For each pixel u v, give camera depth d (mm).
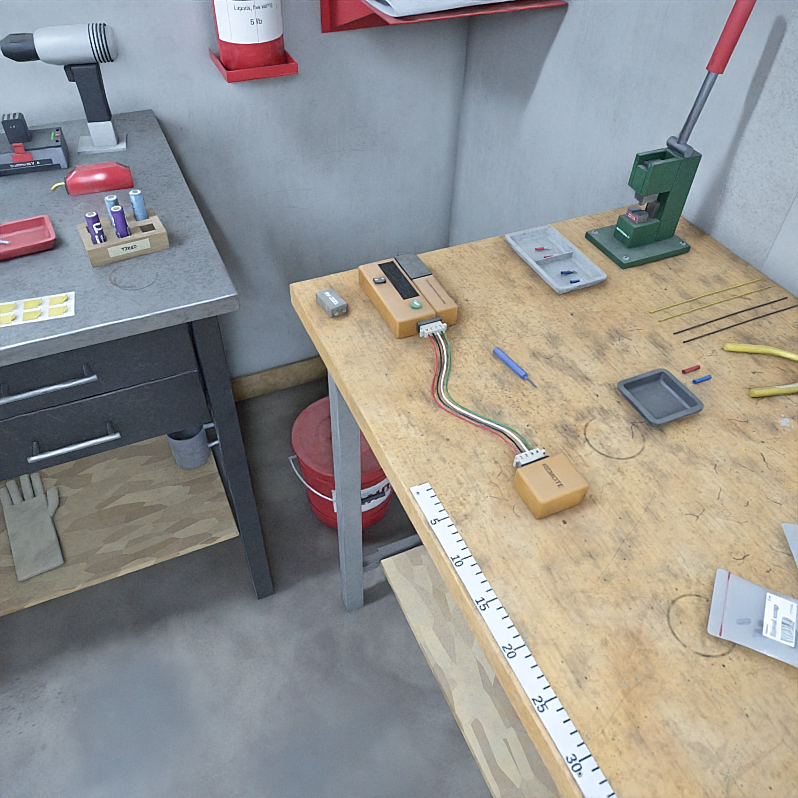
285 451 1941
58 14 1265
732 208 1059
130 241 1012
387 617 1589
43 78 1322
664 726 563
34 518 1536
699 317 956
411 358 882
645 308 968
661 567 670
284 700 1450
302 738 1397
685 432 799
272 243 1775
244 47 1310
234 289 979
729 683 590
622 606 640
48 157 1203
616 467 759
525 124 1502
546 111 1421
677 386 835
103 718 1416
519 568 666
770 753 550
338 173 1720
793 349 911
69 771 1344
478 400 830
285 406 2068
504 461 762
